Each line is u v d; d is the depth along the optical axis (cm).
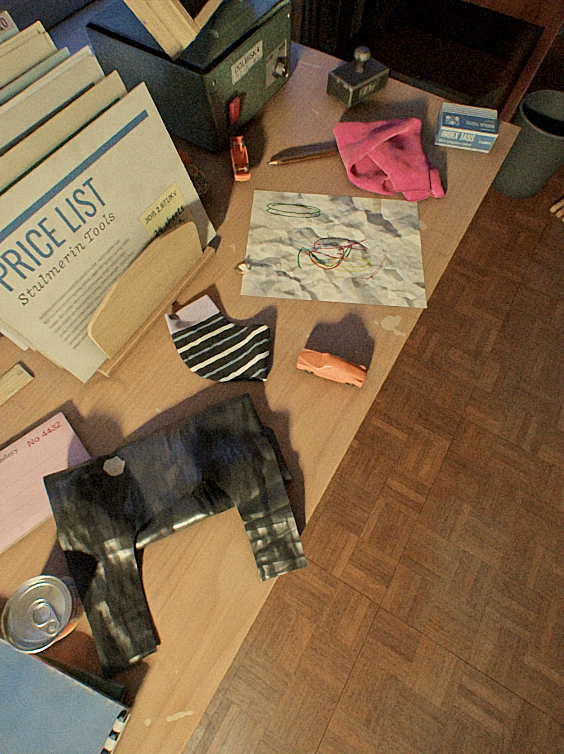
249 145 72.0
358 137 69.4
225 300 58.5
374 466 121.3
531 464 122.8
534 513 117.0
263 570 43.8
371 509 116.2
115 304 48.0
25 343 51.0
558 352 139.0
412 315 58.4
